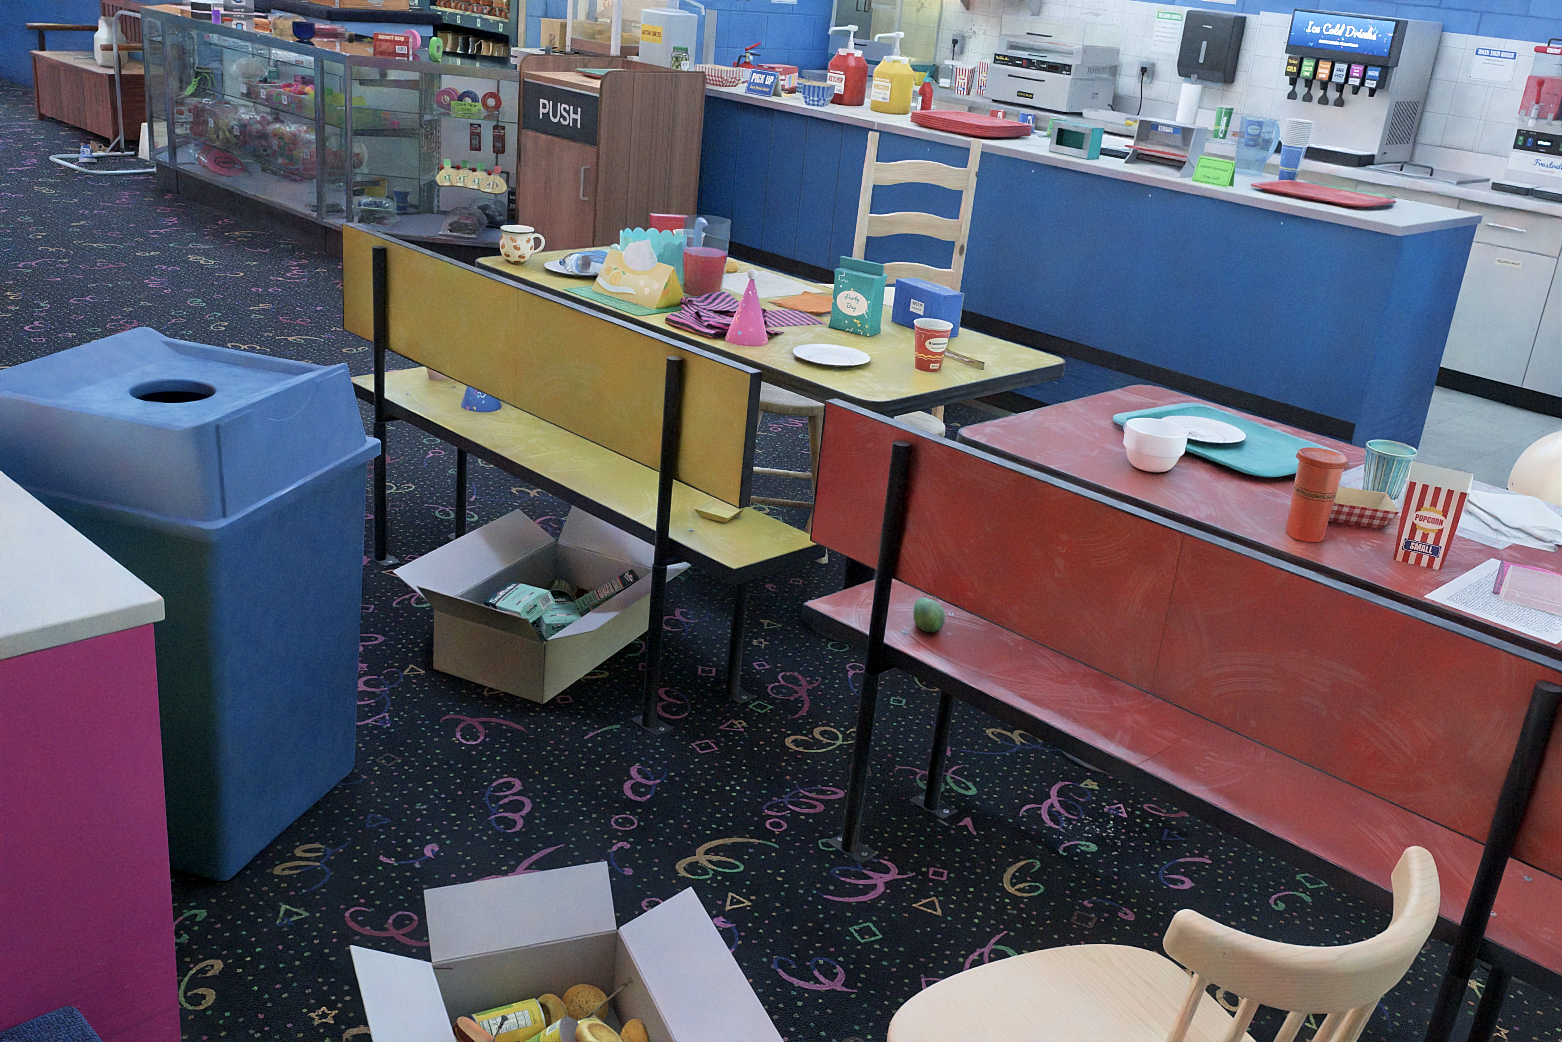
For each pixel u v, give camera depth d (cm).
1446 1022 210.6
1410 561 258.7
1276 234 491.1
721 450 297.9
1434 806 208.6
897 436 264.6
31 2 1134.9
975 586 258.9
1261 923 283.2
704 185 676.9
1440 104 722.5
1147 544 232.8
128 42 1017.1
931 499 262.0
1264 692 223.7
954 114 606.0
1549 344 652.6
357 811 289.3
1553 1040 259.0
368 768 304.0
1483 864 202.4
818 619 288.1
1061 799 318.4
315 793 287.2
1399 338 487.3
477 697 335.6
